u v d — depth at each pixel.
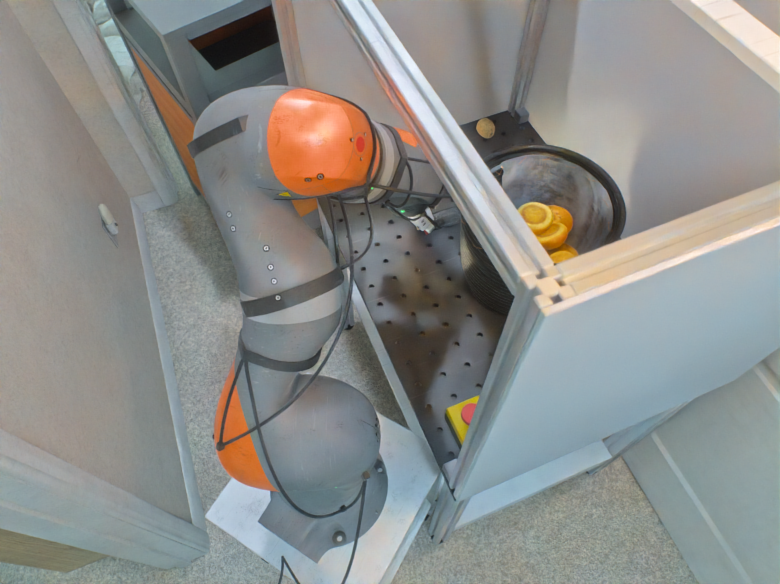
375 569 1.064
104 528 1.163
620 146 1.168
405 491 1.136
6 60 1.419
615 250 0.423
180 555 1.582
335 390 0.800
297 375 0.826
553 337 0.443
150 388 1.688
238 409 0.756
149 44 1.617
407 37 1.194
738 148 0.902
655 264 0.417
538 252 0.425
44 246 1.255
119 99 1.927
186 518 1.605
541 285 0.410
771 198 0.449
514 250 0.426
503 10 1.233
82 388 1.197
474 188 0.459
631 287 0.418
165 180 2.287
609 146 1.201
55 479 0.934
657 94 1.024
